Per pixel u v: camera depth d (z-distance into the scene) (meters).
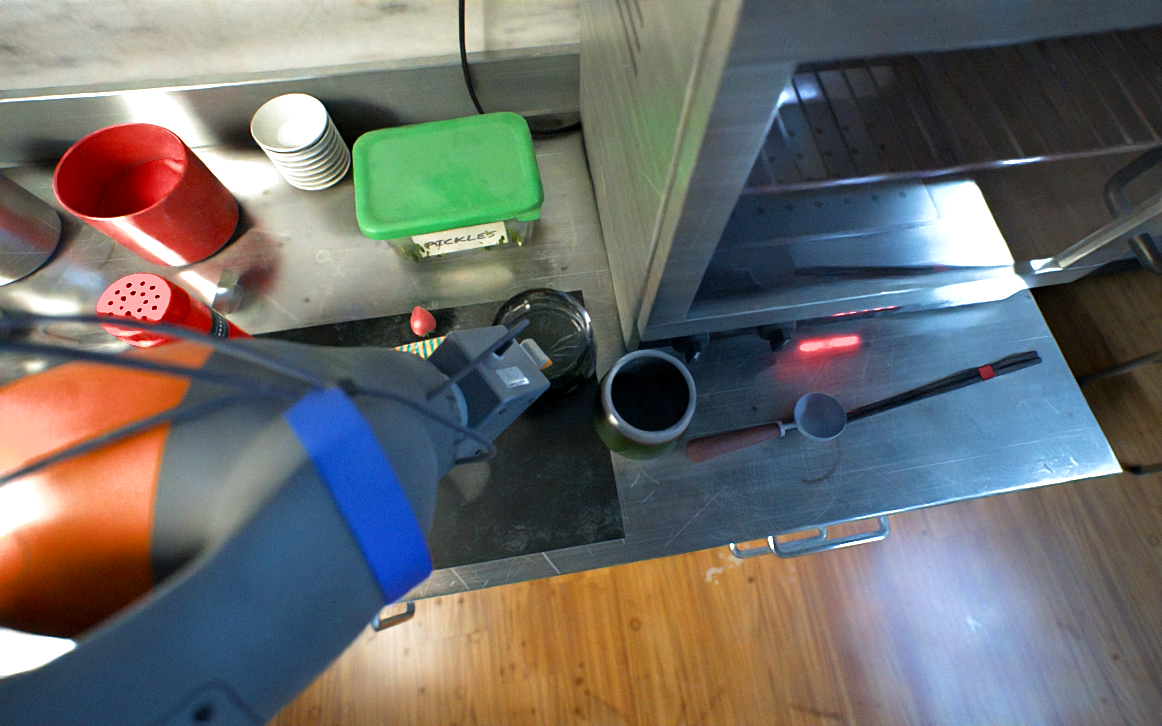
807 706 1.182
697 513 0.497
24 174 0.603
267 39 0.540
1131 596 1.289
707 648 1.216
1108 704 1.207
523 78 0.611
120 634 0.148
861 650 1.225
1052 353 0.568
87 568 0.182
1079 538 1.332
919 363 0.559
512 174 0.521
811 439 0.526
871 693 1.195
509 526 0.487
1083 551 1.321
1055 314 1.555
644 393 0.528
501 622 1.221
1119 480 1.388
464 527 0.485
